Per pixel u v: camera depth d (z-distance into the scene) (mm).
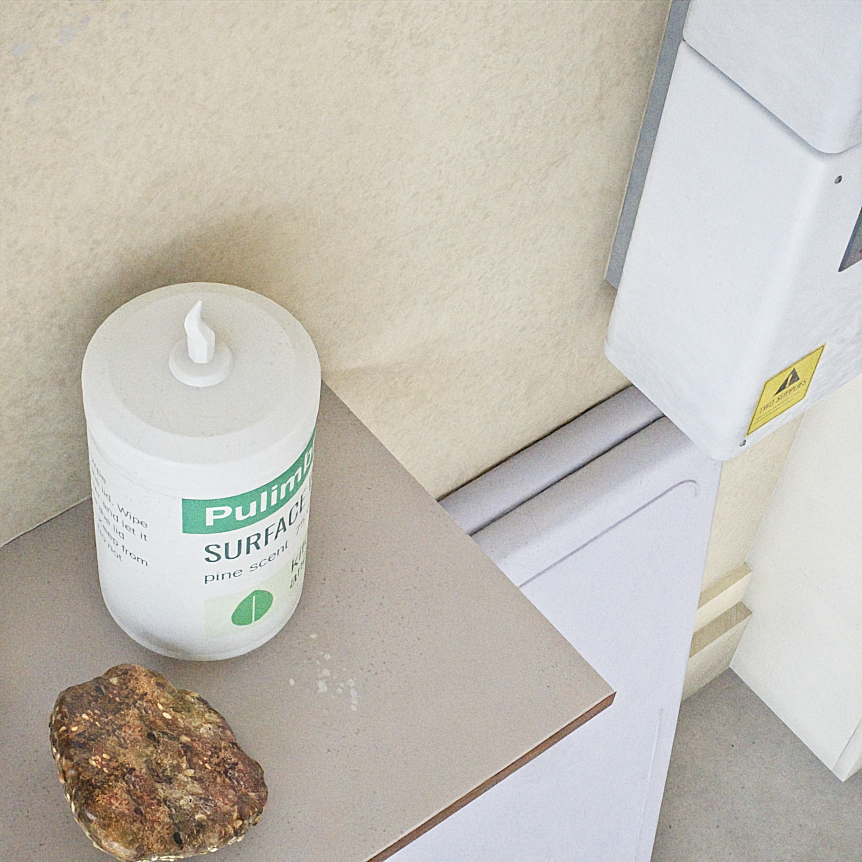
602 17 1106
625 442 1459
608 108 1185
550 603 1450
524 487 1424
